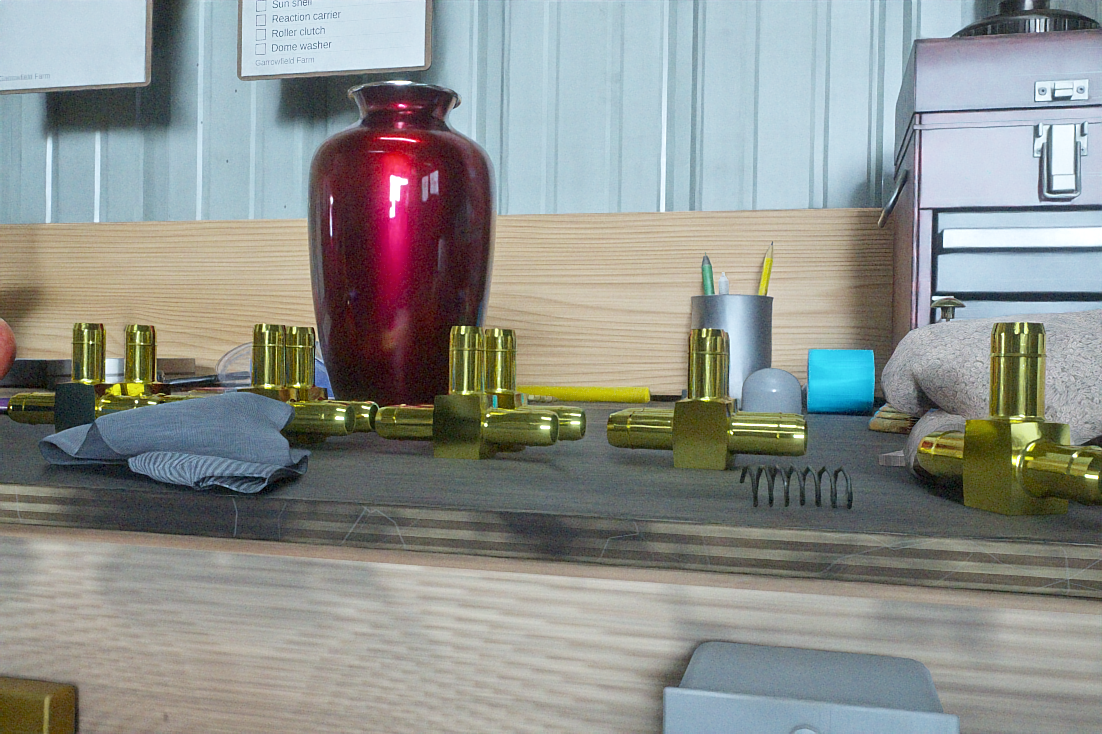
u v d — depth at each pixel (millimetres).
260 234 1157
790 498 311
